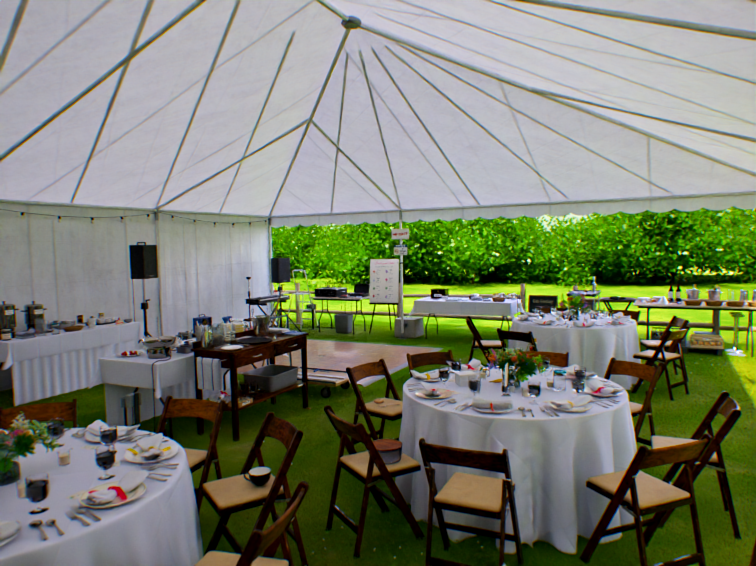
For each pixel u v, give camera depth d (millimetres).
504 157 8359
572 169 8418
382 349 9814
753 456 4692
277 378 5924
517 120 7338
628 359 6928
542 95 6696
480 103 7092
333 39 6241
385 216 11011
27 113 5654
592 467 3390
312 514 3820
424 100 7197
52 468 2702
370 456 3291
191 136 7363
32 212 7647
